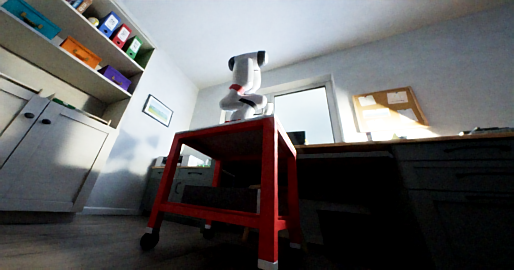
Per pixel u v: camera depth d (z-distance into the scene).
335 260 0.801
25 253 0.453
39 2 0.975
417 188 0.698
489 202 0.599
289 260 0.703
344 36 1.747
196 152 2.224
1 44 0.941
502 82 1.163
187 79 2.577
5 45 0.944
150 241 0.627
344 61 1.805
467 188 0.637
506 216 0.575
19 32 0.850
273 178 0.478
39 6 0.997
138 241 0.707
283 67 2.178
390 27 1.618
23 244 0.515
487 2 1.364
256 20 1.700
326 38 1.788
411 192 0.701
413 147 0.762
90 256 0.487
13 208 0.721
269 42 1.905
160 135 2.008
